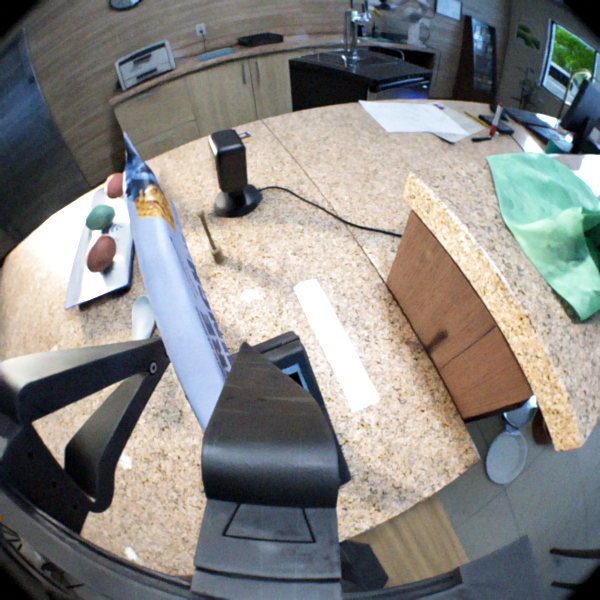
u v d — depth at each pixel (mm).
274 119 679
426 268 301
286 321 396
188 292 97
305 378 179
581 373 147
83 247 488
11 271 506
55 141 1380
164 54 1081
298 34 1568
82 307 426
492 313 218
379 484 287
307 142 606
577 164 317
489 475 909
